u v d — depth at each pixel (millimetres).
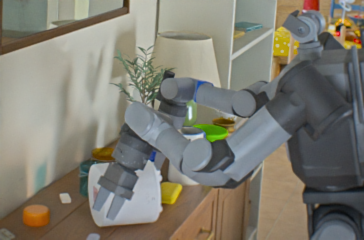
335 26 6386
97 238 2167
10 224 2257
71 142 2718
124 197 2005
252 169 1838
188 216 2378
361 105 1857
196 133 2689
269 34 4088
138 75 2713
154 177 2249
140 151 2035
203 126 2966
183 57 2904
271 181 5226
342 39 5698
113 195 2204
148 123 1994
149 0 3279
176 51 2910
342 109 1738
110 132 3041
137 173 2246
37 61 2422
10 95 2290
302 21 1947
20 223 2267
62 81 2600
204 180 1877
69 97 2663
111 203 2021
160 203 2464
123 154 2033
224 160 1801
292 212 4730
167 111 2516
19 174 2395
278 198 4938
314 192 2001
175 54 2910
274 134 1786
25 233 2204
